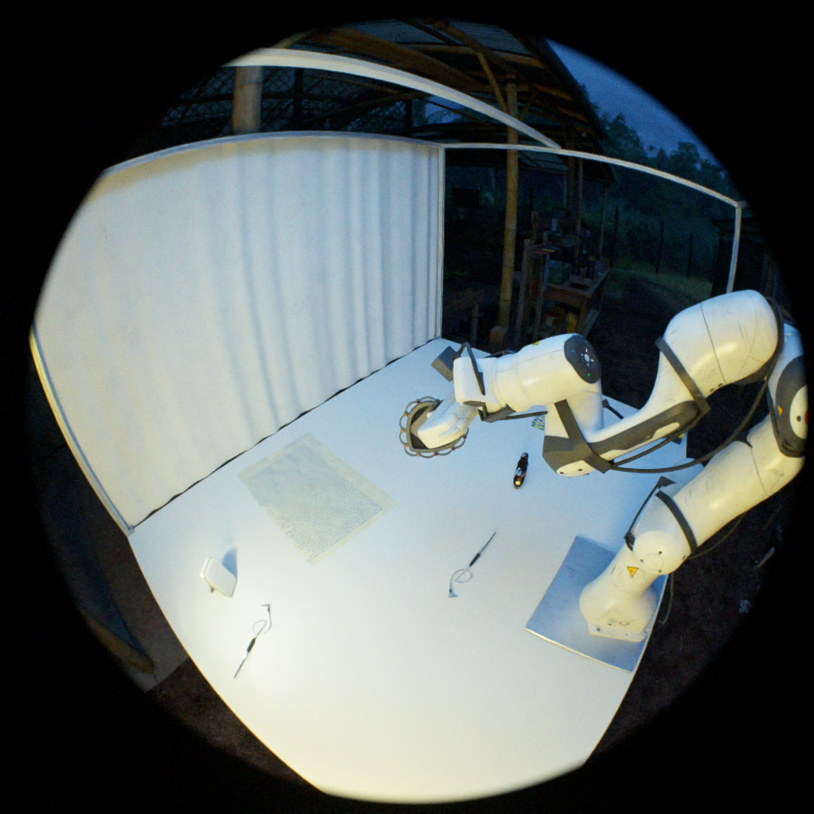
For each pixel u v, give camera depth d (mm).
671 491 452
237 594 696
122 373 688
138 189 512
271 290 998
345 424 1249
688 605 1202
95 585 1184
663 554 387
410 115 4408
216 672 511
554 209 7650
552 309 3887
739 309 260
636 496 938
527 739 418
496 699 512
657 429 377
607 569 614
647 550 410
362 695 526
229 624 624
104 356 621
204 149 600
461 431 551
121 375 687
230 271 859
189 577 708
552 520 897
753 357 258
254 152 727
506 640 628
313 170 912
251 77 601
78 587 1113
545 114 3485
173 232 663
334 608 698
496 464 1085
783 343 226
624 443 415
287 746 396
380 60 2571
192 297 794
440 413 587
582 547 803
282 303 1058
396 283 1454
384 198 1199
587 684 503
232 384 999
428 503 963
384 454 1125
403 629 662
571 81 1581
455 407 563
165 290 715
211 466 1026
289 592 722
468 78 1908
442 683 553
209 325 870
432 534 878
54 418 1998
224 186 716
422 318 1684
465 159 8433
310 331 1184
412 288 1538
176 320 778
